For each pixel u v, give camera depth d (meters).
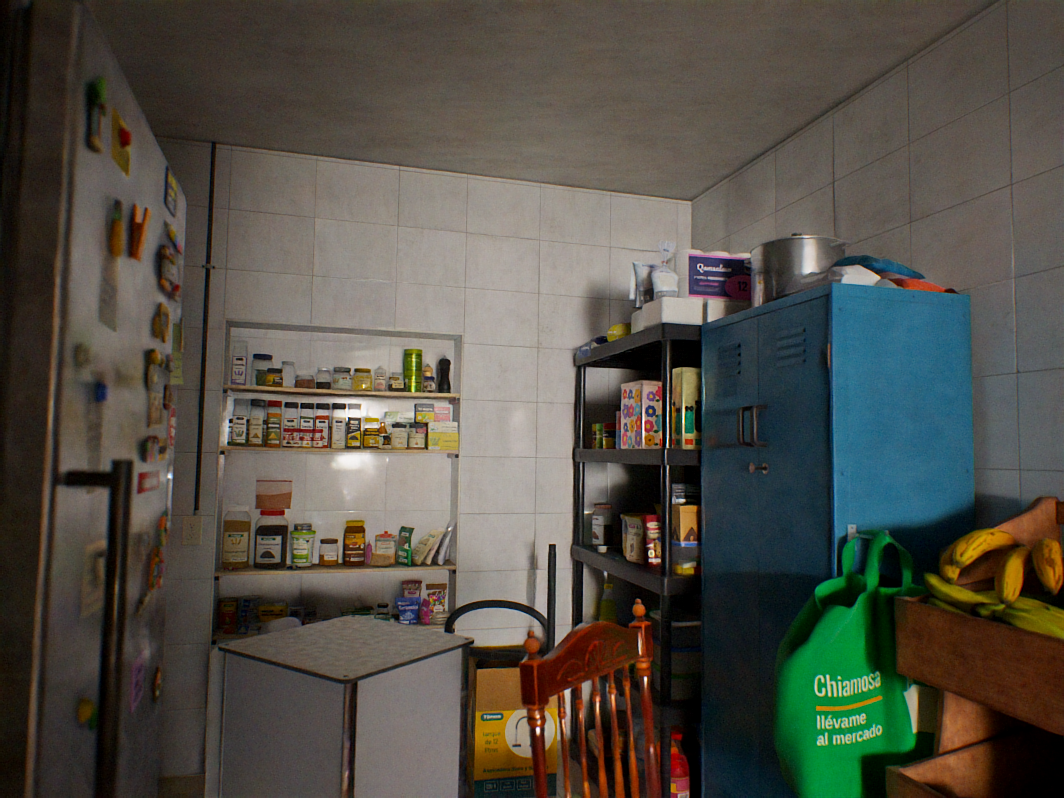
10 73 0.756
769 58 2.367
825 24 2.176
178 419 3.002
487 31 2.242
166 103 2.748
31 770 0.712
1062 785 1.734
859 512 1.925
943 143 2.215
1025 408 1.929
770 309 2.205
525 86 2.575
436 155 3.190
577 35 2.255
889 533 1.947
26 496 0.724
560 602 3.399
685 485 2.725
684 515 2.584
